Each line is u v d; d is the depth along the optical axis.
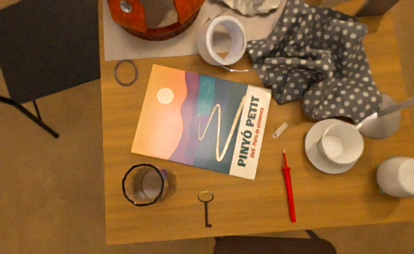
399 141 0.715
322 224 0.691
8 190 1.436
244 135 0.714
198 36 0.697
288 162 0.710
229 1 0.747
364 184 0.702
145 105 0.725
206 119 0.719
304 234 1.403
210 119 0.719
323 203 0.697
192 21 0.745
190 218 0.694
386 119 0.709
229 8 0.761
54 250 1.398
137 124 0.724
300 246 0.963
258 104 0.724
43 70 1.045
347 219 0.692
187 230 0.690
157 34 0.716
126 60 0.742
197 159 0.707
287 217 0.693
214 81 0.732
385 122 0.709
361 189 0.701
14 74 1.044
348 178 0.704
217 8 0.761
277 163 0.710
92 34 1.062
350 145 0.680
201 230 0.690
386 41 0.749
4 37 1.063
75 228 1.411
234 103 0.724
